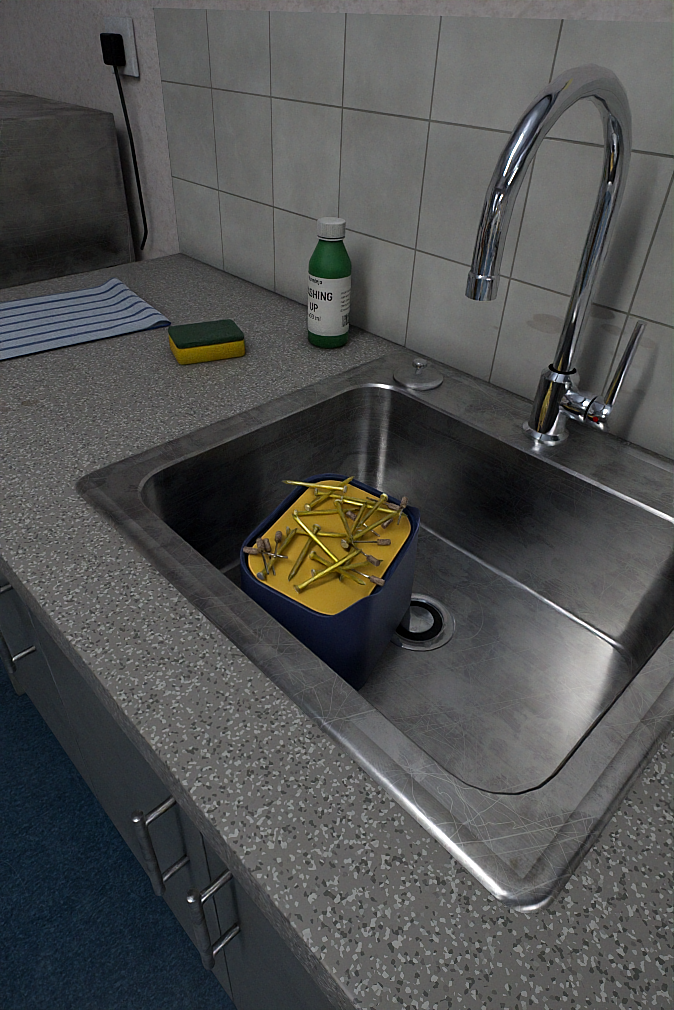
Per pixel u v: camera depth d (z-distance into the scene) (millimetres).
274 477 786
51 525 582
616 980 316
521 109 675
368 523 680
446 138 751
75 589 518
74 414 744
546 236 710
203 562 545
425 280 856
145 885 1169
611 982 316
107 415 745
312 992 529
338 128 860
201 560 547
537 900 341
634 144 611
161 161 1206
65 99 1372
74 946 1089
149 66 1117
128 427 725
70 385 801
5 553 549
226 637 483
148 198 1290
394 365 876
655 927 336
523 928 333
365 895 343
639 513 640
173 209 1241
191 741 413
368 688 653
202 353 859
